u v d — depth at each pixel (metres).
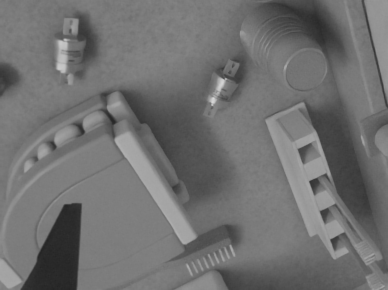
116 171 0.577
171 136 0.689
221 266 0.790
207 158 0.716
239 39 0.667
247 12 0.657
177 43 0.646
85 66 0.624
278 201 0.777
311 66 0.583
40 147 0.609
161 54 0.645
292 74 0.580
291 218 0.795
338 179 0.794
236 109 0.702
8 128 0.624
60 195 0.569
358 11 0.586
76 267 0.130
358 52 0.606
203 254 0.739
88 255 0.605
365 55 0.609
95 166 0.568
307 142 0.677
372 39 0.609
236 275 0.804
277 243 0.805
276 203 0.777
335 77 0.719
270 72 0.605
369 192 0.798
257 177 0.751
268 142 0.735
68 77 0.605
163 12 0.627
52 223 0.577
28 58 0.602
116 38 0.622
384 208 0.759
